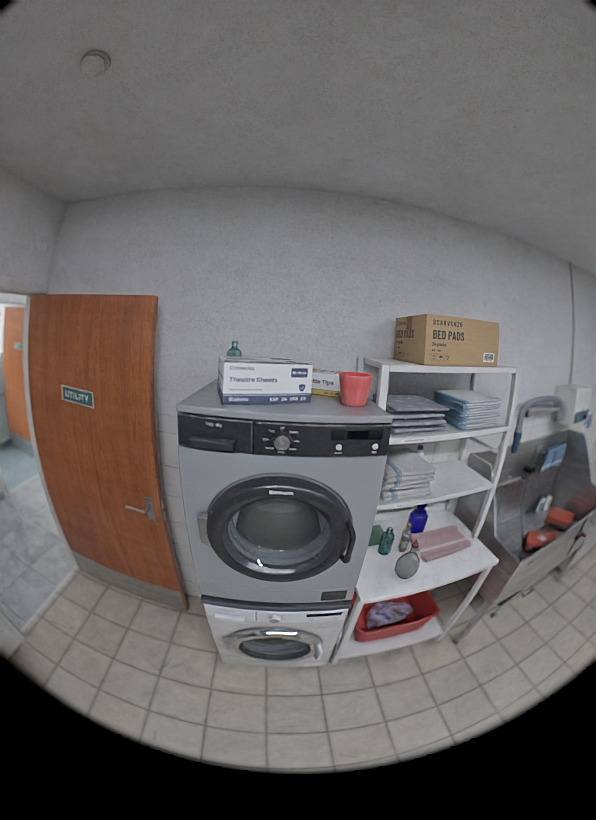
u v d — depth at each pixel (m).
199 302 1.194
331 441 0.665
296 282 1.223
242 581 0.646
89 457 0.992
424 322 0.945
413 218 1.264
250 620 0.644
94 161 0.811
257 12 0.292
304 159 0.970
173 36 0.324
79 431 0.992
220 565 0.643
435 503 1.263
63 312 0.995
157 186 1.145
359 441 0.670
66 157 0.710
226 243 1.204
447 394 1.098
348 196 1.243
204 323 1.194
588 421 1.375
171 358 1.182
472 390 1.250
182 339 1.187
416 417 0.926
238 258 1.207
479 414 0.946
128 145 0.769
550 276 1.338
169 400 1.179
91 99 0.455
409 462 1.019
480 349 0.955
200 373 1.191
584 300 1.374
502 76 0.336
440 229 1.275
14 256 0.809
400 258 1.256
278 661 0.601
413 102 0.567
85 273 1.150
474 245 1.289
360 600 0.667
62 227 1.135
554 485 1.302
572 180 0.593
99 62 0.304
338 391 0.905
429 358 0.929
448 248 1.276
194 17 0.277
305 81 0.546
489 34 0.220
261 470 0.657
